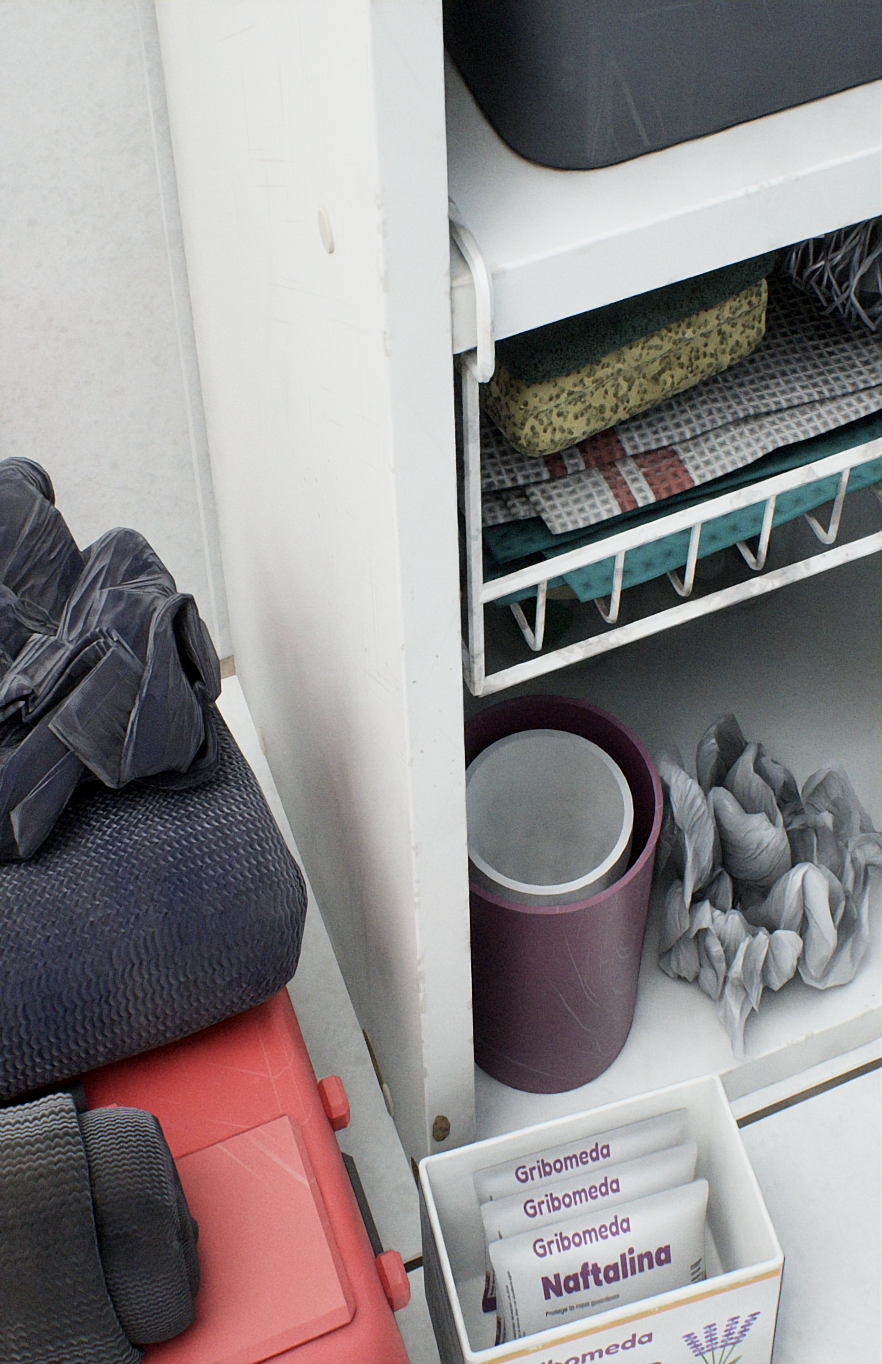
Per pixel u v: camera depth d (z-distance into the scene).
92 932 0.570
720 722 0.746
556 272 0.497
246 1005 0.593
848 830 0.741
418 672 0.553
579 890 0.666
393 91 0.449
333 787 0.702
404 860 0.608
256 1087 0.599
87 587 0.628
